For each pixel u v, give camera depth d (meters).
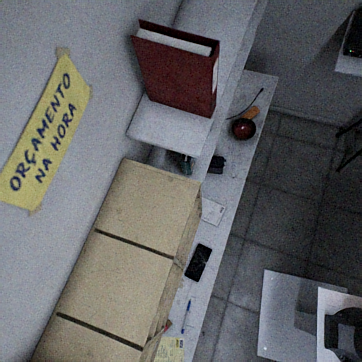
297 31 1.982
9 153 0.509
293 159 2.627
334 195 2.509
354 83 2.216
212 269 1.543
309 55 2.116
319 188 2.535
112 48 0.712
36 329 0.783
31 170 0.567
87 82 0.655
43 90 0.539
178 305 1.506
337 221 2.446
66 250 0.794
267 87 1.835
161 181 0.920
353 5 1.743
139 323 0.806
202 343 2.259
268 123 2.747
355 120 2.562
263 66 2.339
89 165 0.769
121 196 0.915
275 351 2.202
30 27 0.479
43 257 0.703
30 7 0.470
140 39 0.709
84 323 0.818
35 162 0.571
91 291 0.840
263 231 2.463
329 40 1.971
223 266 2.405
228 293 2.344
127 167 0.943
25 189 0.566
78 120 0.658
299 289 2.307
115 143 0.874
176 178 0.920
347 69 1.656
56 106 0.581
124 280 0.841
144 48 0.731
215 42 0.694
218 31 1.002
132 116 0.933
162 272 0.840
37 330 0.789
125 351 0.790
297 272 2.354
